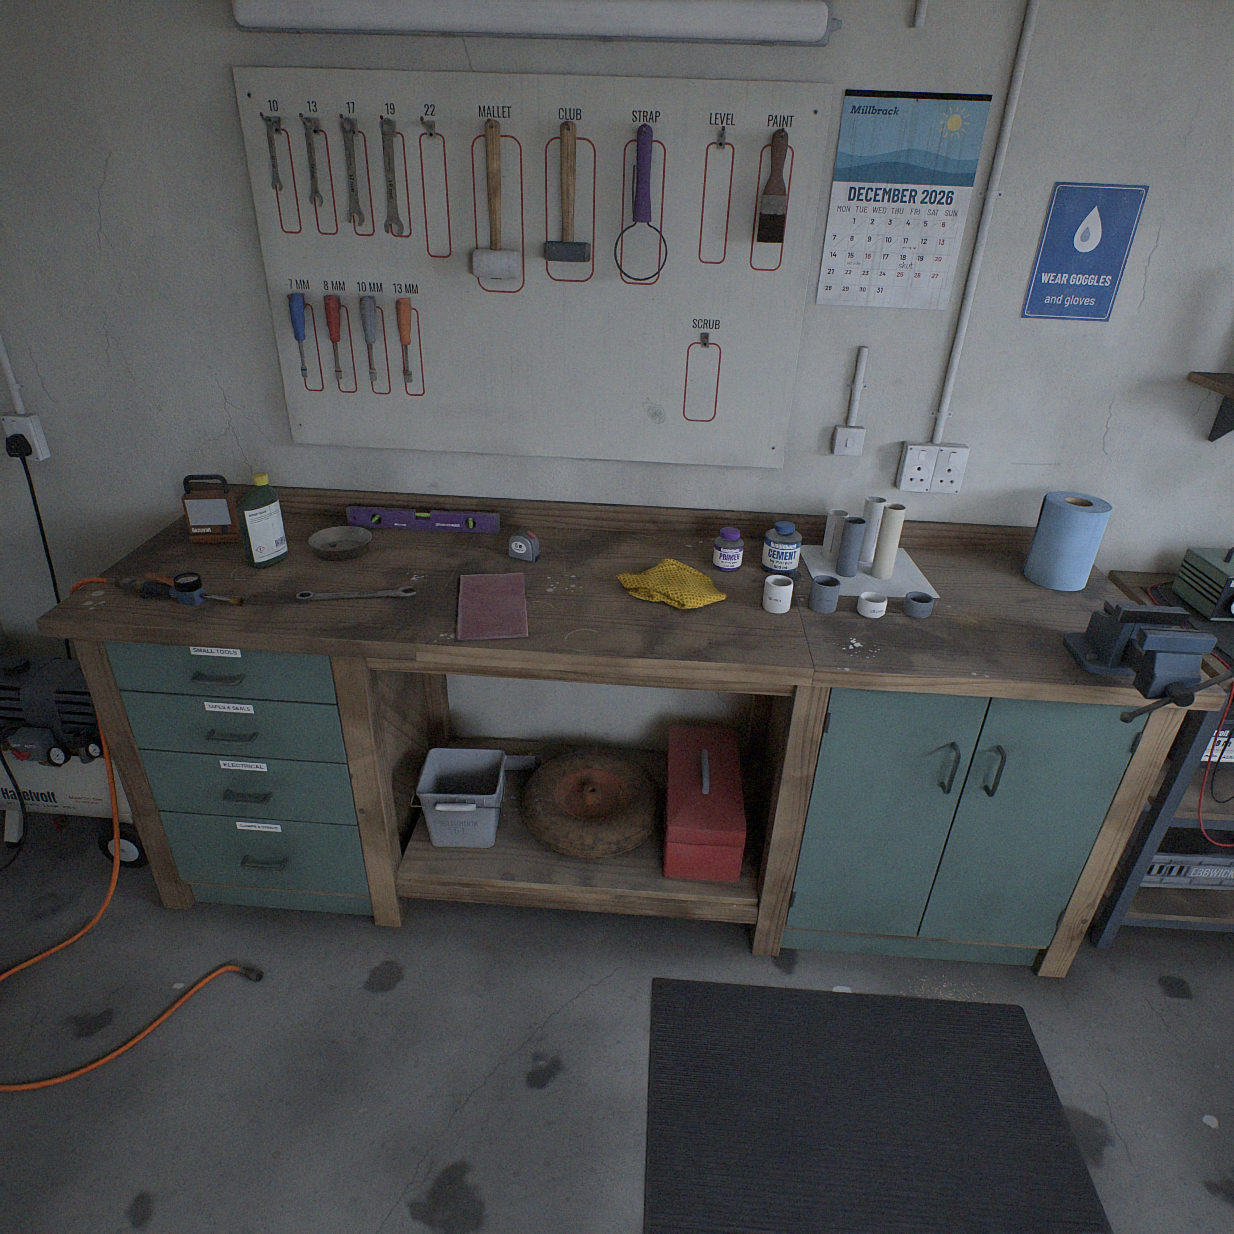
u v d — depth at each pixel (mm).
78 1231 1491
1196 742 1788
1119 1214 1570
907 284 1841
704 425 2001
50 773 2177
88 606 1726
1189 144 1678
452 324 1924
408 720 2247
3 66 1754
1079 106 1660
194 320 1993
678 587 1813
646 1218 1540
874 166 1733
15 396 2098
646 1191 1581
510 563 1973
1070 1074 1817
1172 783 1851
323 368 1996
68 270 1955
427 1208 1546
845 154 1726
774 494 2110
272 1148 1631
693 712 2461
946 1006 1955
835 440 2002
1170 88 1634
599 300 1876
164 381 2073
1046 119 1675
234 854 2022
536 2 1581
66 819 2326
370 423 2056
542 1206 1556
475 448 2069
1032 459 2020
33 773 2179
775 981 2007
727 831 1969
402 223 1785
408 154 1757
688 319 1883
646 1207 1556
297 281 1900
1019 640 1722
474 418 2031
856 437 1993
